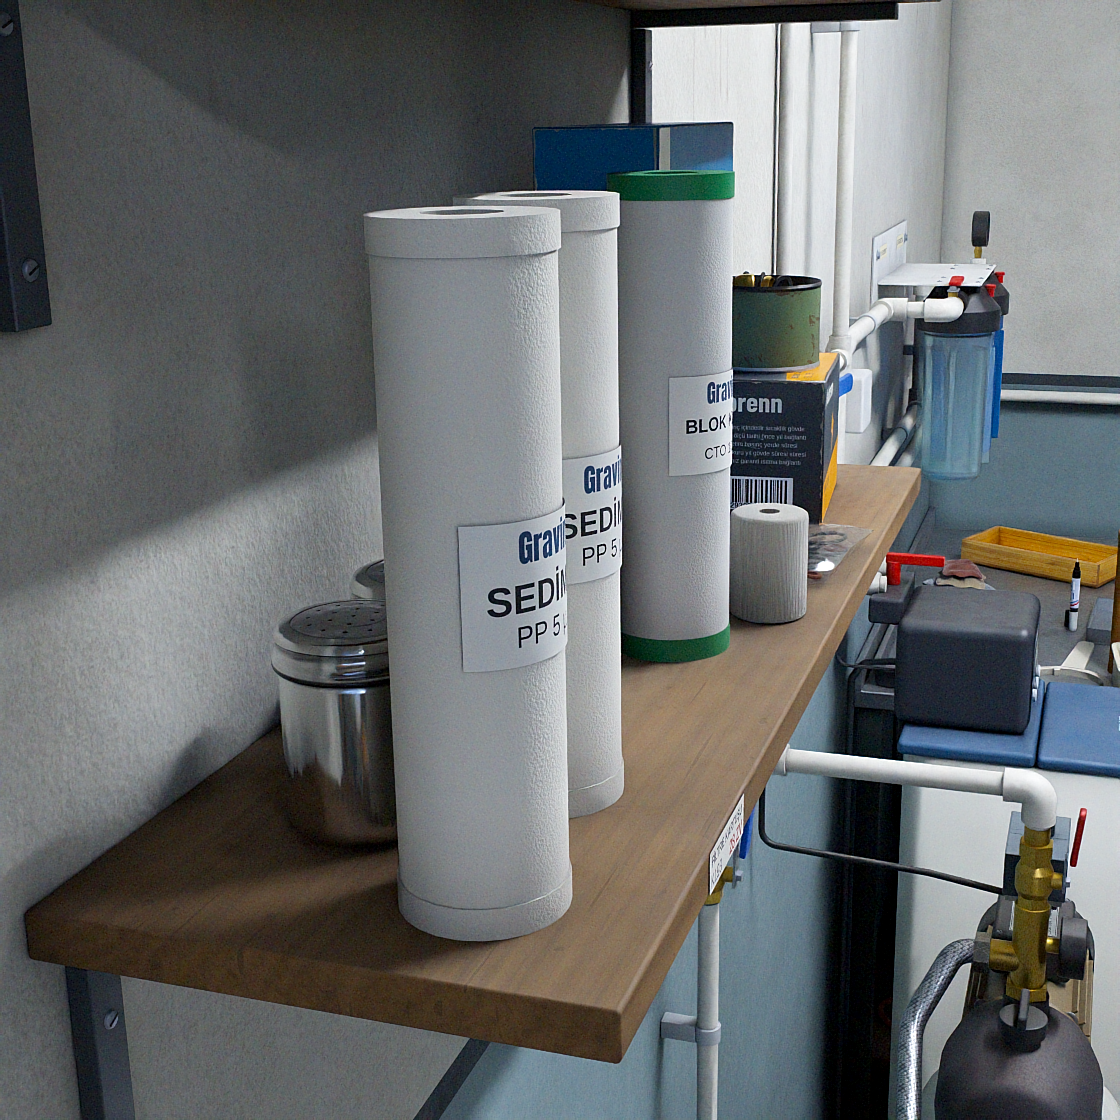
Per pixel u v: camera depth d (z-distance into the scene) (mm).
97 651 619
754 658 837
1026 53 3362
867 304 2514
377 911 580
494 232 494
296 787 626
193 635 685
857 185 2333
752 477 1101
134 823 652
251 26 695
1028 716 2303
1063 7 3316
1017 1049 1641
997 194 3455
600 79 1160
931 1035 2412
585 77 1127
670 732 741
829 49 2035
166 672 667
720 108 1510
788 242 1776
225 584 708
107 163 603
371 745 611
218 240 682
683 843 629
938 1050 2415
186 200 656
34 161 544
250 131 700
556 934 562
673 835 636
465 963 544
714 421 807
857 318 2310
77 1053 621
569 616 631
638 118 1236
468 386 506
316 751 614
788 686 796
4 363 555
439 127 893
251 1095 765
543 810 556
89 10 586
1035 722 2361
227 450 701
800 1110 2451
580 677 640
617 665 658
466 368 504
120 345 619
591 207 593
